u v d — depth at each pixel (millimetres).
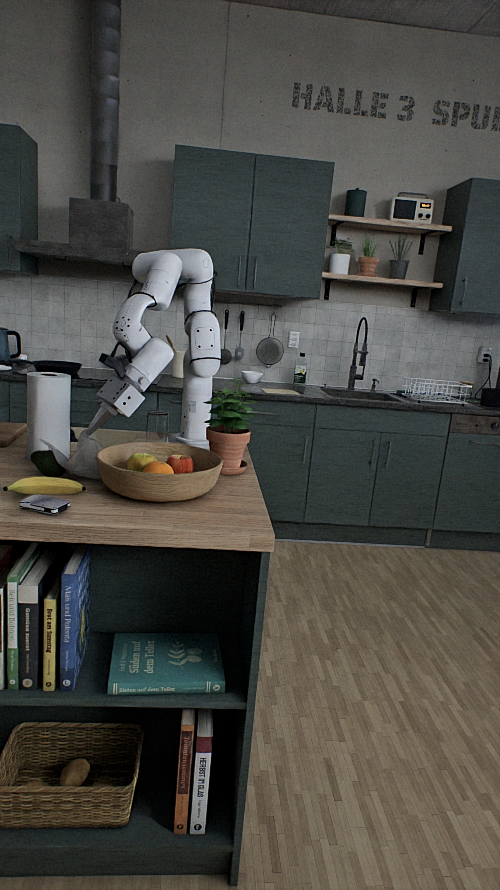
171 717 1575
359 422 3300
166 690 1278
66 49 3280
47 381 1478
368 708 2057
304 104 3437
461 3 3120
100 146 3203
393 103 3472
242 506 1319
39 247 3045
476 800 1702
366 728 1956
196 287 1741
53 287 3562
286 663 2277
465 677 2292
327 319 3734
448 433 3362
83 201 3192
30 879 1365
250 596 1340
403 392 3647
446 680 2261
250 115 3428
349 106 3458
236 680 1350
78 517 1168
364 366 3706
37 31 3250
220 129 3434
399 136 3518
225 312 3614
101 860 1376
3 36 3244
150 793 1482
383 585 3028
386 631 2579
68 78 3314
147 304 1489
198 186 3172
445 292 3528
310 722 1960
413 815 1630
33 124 3355
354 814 1615
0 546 1358
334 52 3385
